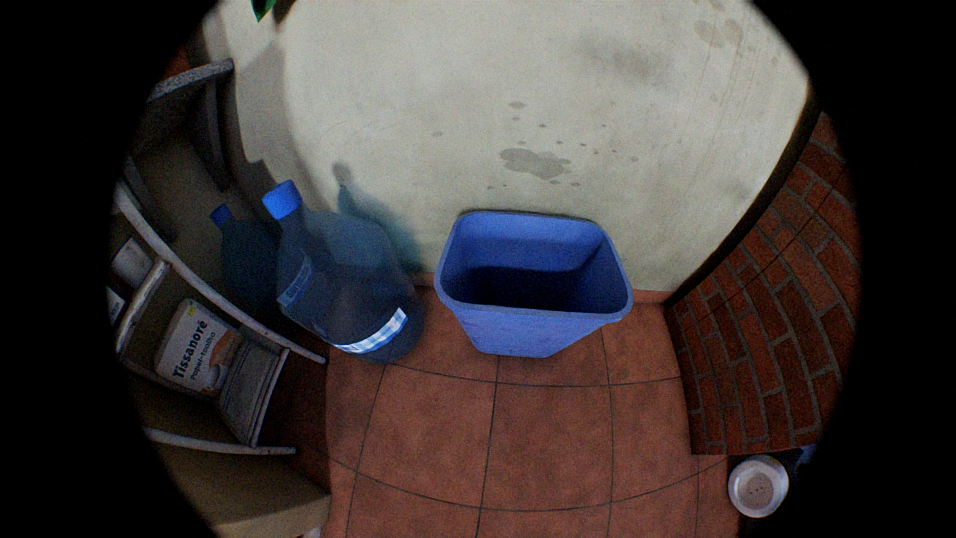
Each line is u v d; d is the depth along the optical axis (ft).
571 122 0.776
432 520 0.760
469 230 1.274
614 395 1.342
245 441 0.529
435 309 1.975
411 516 0.765
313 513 0.502
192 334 0.509
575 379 1.479
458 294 1.213
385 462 1.042
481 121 0.842
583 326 0.856
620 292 0.862
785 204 0.397
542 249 1.366
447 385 1.493
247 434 0.547
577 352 1.636
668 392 1.253
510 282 1.686
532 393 1.433
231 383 0.710
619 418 1.206
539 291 1.730
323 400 1.304
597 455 1.041
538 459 1.085
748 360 0.642
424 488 0.936
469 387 1.483
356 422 1.227
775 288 0.514
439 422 1.293
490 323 0.943
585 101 0.680
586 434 1.169
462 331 1.817
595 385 1.424
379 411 1.315
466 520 0.776
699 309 1.268
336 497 0.750
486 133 0.889
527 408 1.356
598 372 1.495
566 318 0.741
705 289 1.221
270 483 0.461
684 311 1.465
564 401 1.368
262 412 0.742
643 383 1.363
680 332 1.474
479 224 1.271
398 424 1.260
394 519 0.726
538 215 1.190
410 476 0.991
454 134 0.907
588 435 1.161
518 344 1.241
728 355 0.843
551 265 1.471
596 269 1.142
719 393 0.813
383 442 1.149
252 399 0.699
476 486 0.965
